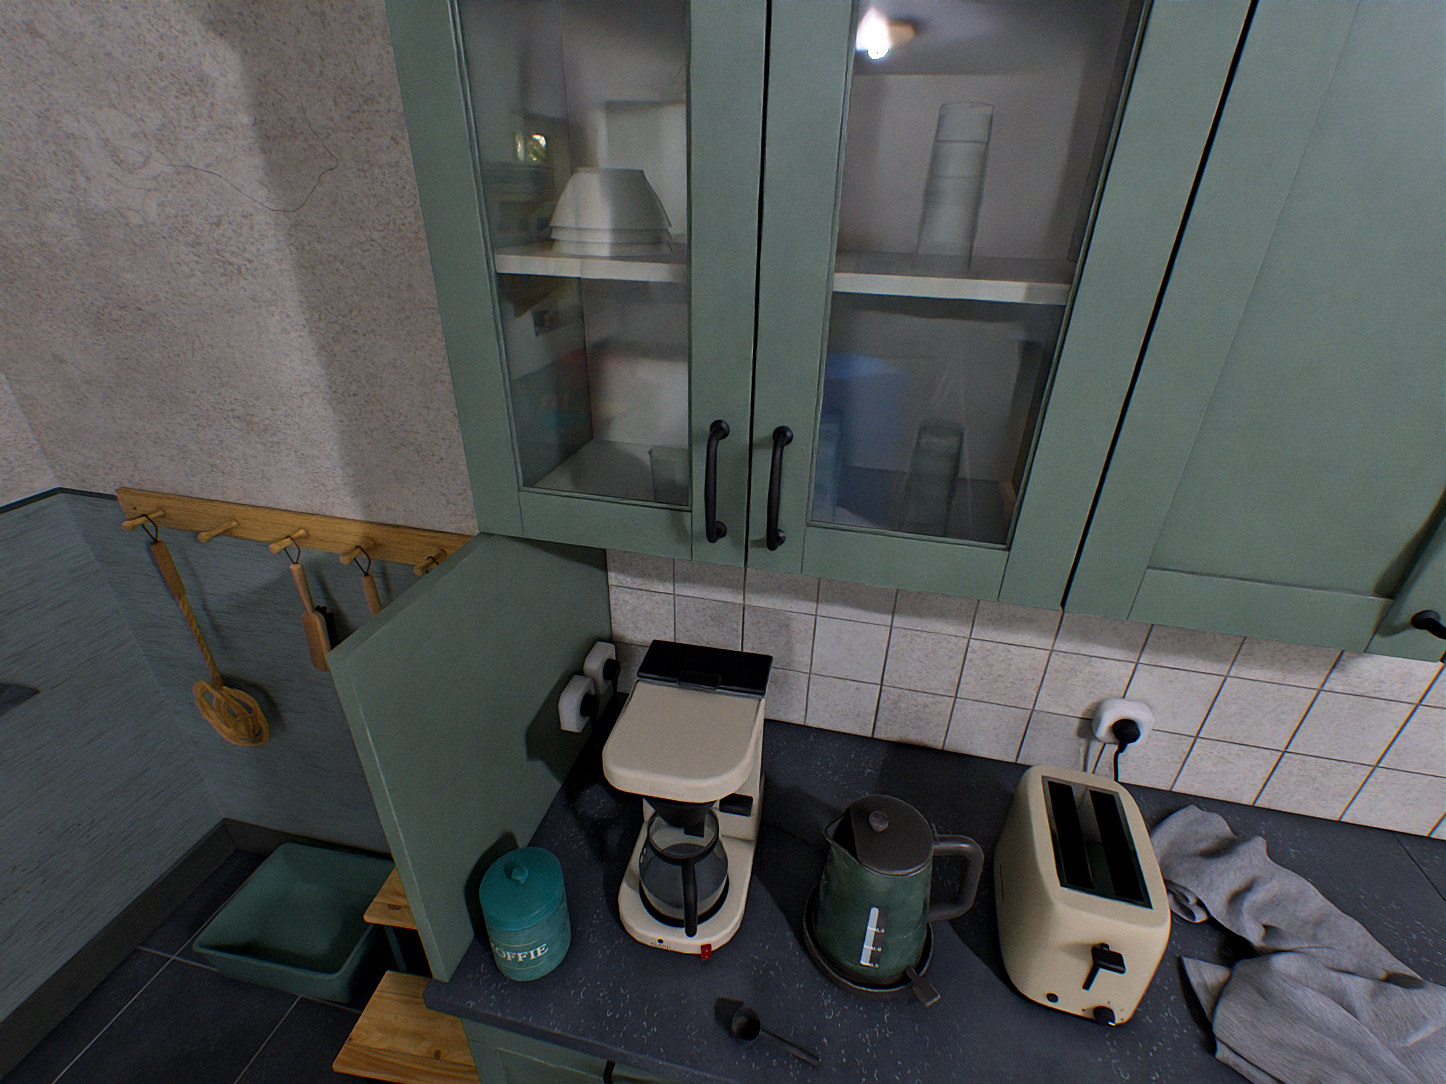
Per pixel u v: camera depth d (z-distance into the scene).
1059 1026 0.842
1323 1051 0.790
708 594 1.210
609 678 1.212
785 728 1.297
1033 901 0.822
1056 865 0.833
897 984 0.863
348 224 1.044
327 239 1.064
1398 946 0.945
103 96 1.037
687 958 0.904
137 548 1.517
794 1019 0.841
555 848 1.049
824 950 0.893
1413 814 1.097
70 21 0.994
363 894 1.914
